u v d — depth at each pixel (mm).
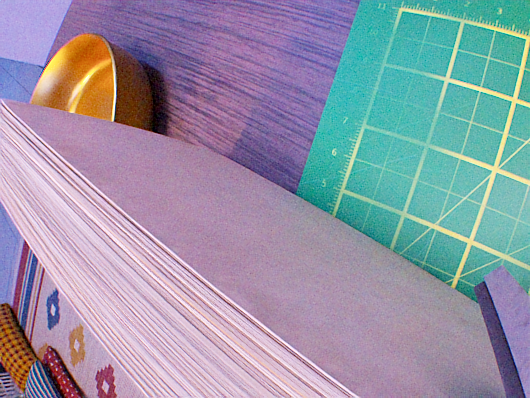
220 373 53
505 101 125
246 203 103
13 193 90
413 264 142
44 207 79
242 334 51
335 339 54
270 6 178
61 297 1457
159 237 60
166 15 218
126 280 63
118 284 64
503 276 51
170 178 94
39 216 81
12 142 92
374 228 154
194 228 70
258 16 182
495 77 126
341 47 160
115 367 1273
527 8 115
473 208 134
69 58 234
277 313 54
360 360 51
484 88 128
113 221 65
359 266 94
